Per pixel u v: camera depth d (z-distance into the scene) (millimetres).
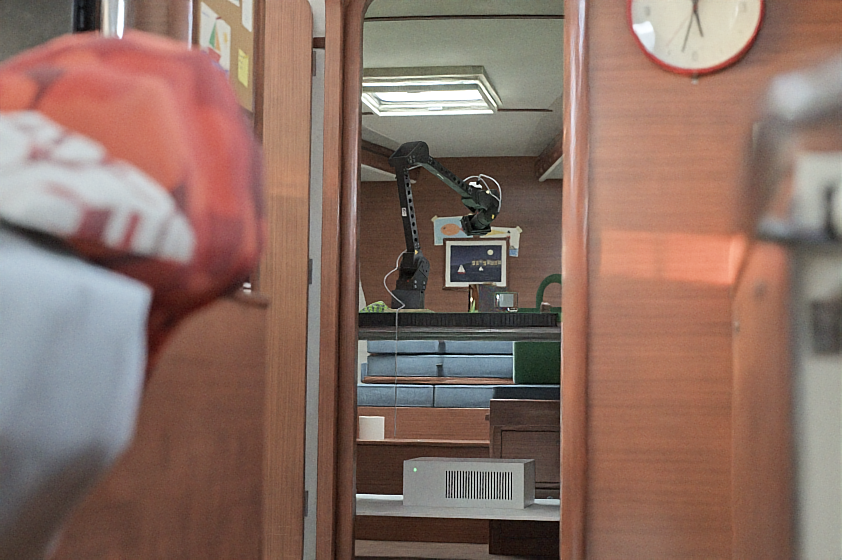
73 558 1563
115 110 1475
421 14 5337
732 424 2914
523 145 7556
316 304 4615
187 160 1472
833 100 639
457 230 7881
